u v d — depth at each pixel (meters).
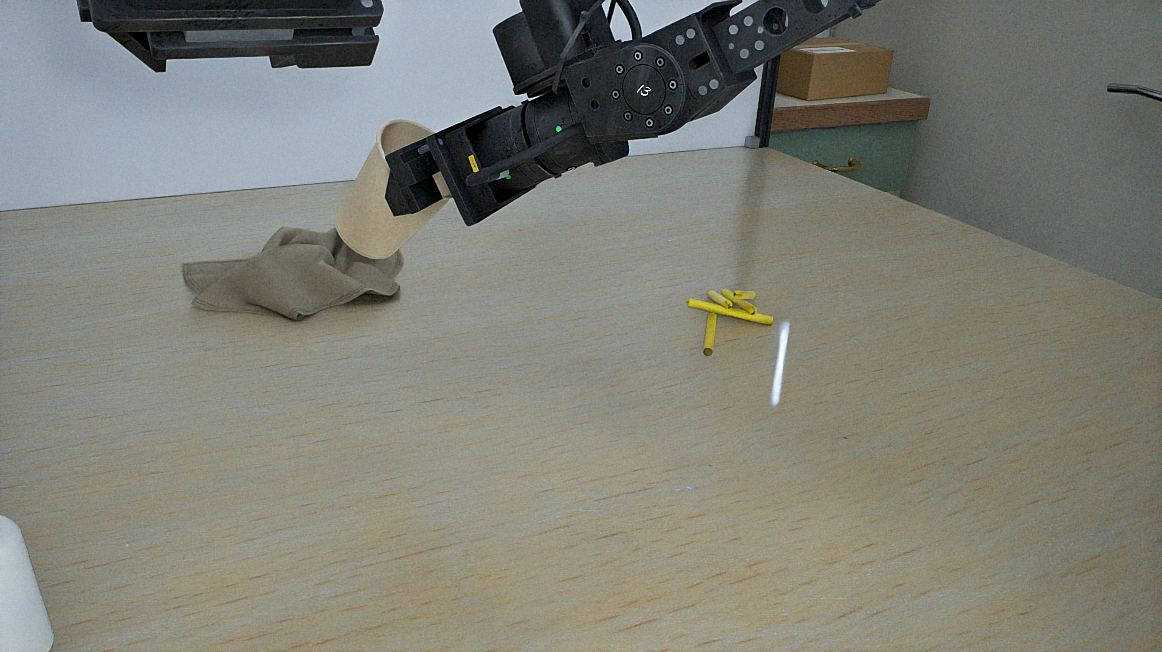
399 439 0.790
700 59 0.646
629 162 1.596
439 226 1.258
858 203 1.468
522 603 0.623
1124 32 1.800
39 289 1.007
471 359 0.926
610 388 0.891
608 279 1.130
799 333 1.027
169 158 1.281
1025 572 0.684
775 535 0.705
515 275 1.123
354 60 0.424
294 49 0.405
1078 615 0.646
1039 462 0.820
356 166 1.409
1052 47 1.930
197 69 1.258
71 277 1.040
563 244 1.226
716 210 1.392
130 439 0.765
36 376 0.845
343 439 0.785
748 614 0.627
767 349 0.986
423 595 0.624
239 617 0.596
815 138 1.999
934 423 0.869
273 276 0.983
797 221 1.370
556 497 0.731
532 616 0.613
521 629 0.602
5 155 1.188
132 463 0.736
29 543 0.646
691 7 1.585
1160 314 1.139
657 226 1.312
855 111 2.006
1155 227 1.800
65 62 1.183
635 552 0.677
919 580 0.669
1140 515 0.758
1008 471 0.804
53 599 0.600
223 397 0.833
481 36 1.429
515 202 1.368
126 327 0.941
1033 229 2.024
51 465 0.727
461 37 1.414
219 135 1.301
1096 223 1.900
